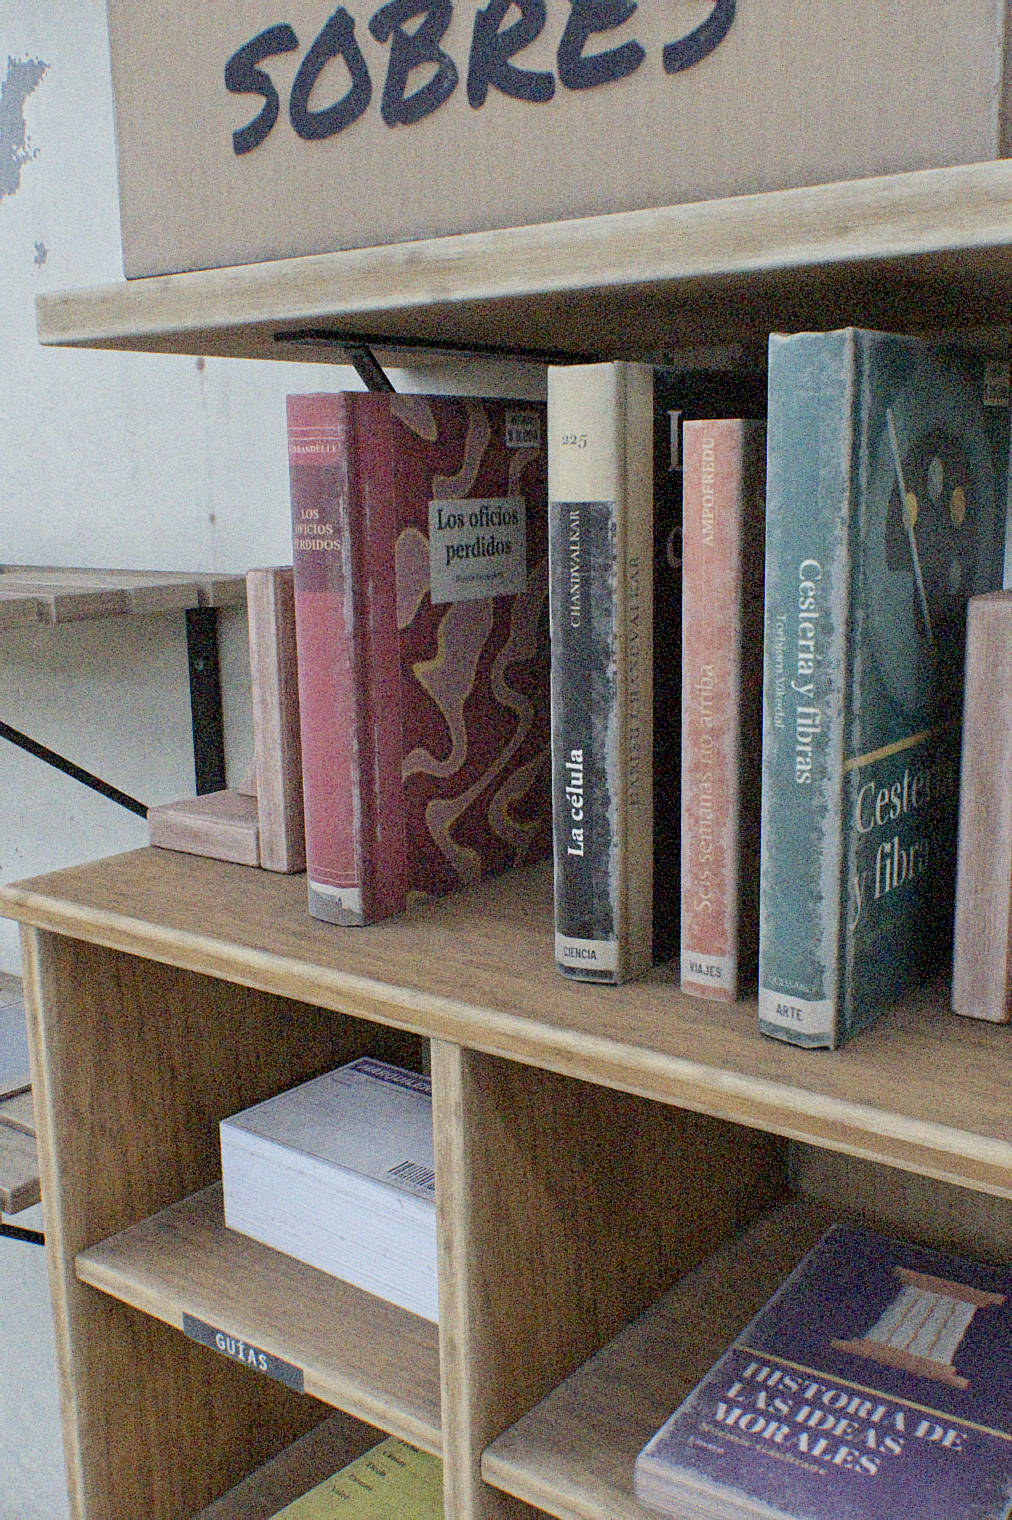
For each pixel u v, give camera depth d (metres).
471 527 0.649
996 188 0.404
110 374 1.013
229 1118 0.741
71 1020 0.707
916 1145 0.425
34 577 0.954
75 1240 0.723
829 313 0.584
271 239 0.578
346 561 0.588
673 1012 0.516
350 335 0.629
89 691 1.084
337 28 0.540
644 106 0.478
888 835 0.498
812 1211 0.752
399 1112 0.744
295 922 0.627
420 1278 0.661
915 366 0.476
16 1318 1.292
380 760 0.616
